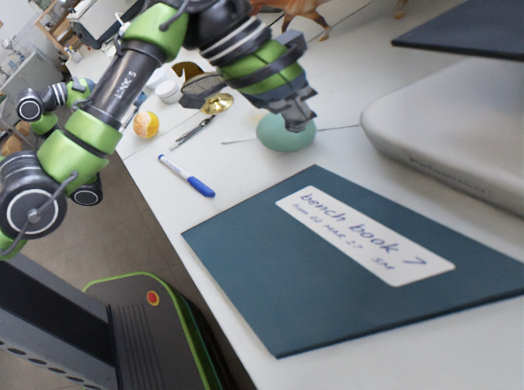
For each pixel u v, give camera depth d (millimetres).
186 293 966
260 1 402
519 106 195
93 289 1039
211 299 299
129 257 1247
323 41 401
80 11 1225
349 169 280
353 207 251
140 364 753
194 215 378
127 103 276
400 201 238
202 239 338
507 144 188
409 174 245
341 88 338
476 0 194
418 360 185
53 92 509
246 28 230
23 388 1227
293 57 218
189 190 411
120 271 1235
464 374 170
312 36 421
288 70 224
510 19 173
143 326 813
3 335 609
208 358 699
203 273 322
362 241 233
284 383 222
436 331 186
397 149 237
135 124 562
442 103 227
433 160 213
